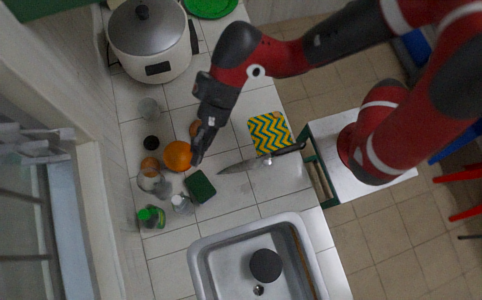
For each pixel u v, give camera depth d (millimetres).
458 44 306
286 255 1038
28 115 504
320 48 561
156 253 859
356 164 654
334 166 1015
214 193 896
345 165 1014
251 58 588
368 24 469
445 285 1725
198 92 605
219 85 602
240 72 595
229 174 948
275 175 957
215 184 935
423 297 1697
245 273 1014
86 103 711
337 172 1009
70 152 650
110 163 781
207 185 902
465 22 300
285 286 1007
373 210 1852
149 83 993
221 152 971
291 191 944
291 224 931
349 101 2088
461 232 1839
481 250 1807
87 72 777
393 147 488
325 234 908
